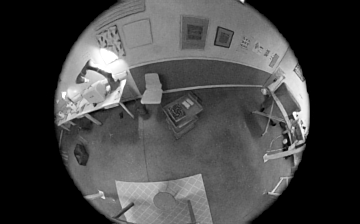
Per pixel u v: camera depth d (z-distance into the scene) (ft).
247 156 4.534
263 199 2.139
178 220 2.354
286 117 2.955
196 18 2.458
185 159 4.647
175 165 4.441
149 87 5.334
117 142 4.859
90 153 3.931
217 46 4.148
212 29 3.075
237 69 6.075
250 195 2.817
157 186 3.668
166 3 1.544
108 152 4.362
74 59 1.481
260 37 2.807
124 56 3.422
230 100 7.148
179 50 4.207
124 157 4.392
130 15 1.594
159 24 2.552
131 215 2.095
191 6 1.814
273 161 3.859
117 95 3.924
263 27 1.883
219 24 2.728
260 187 2.946
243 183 3.510
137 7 1.312
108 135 5.033
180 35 3.320
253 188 3.088
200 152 4.874
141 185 3.576
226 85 7.930
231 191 3.346
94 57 2.469
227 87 8.102
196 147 5.039
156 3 1.438
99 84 3.243
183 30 3.072
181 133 5.159
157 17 2.171
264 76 7.100
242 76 6.955
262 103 7.049
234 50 4.368
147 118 5.973
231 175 3.968
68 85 2.288
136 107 5.687
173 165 4.436
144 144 4.997
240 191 3.215
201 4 1.677
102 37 1.793
